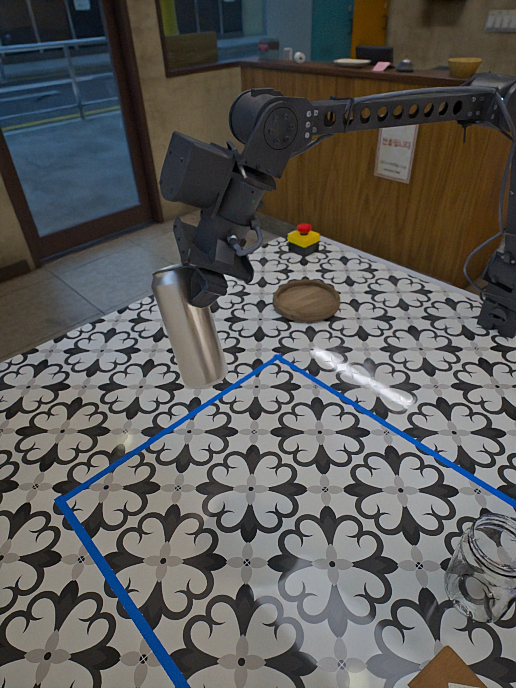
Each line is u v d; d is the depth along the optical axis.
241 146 3.676
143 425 0.844
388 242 2.565
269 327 1.075
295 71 2.491
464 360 0.956
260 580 0.614
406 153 2.248
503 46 3.113
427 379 0.914
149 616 0.583
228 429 0.829
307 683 0.521
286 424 0.833
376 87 2.212
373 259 1.331
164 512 0.700
